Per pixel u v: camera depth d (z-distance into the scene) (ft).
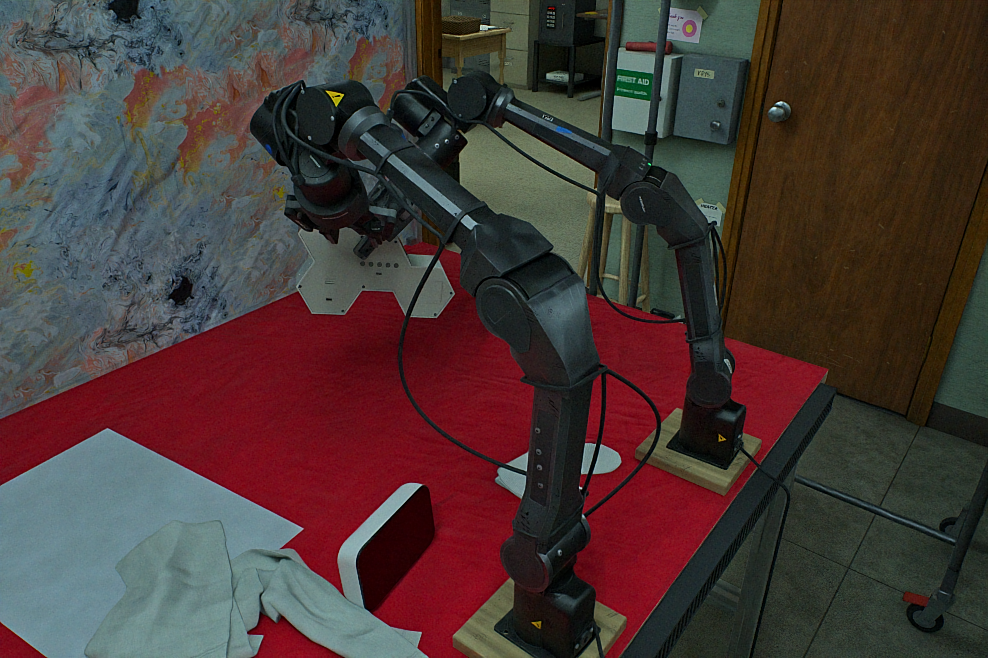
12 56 3.686
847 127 8.199
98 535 3.390
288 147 2.681
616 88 9.252
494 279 2.239
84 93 3.991
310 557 3.293
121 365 4.608
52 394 4.324
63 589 3.125
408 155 2.446
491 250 2.257
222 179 4.784
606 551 3.350
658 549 3.366
